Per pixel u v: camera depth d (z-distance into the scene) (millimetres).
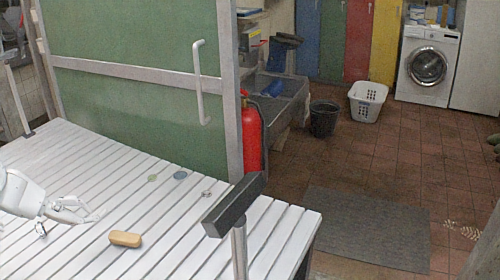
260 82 2824
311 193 2064
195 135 1224
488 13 2426
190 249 788
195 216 901
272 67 2900
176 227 862
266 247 784
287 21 3440
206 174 1286
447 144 2435
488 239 895
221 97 1087
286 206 919
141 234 839
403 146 2479
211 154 1224
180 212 917
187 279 701
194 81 1106
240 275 495
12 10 2534
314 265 1544
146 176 1083
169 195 989
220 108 1108
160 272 720
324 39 3552
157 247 795
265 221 870
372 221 1776
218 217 389
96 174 1097
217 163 1228
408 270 1415
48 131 1418
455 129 2641
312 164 2366
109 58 1301
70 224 715
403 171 2183
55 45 1486
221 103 1097
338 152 2483
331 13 3388
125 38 1204
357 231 1720
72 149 1257
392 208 1852
